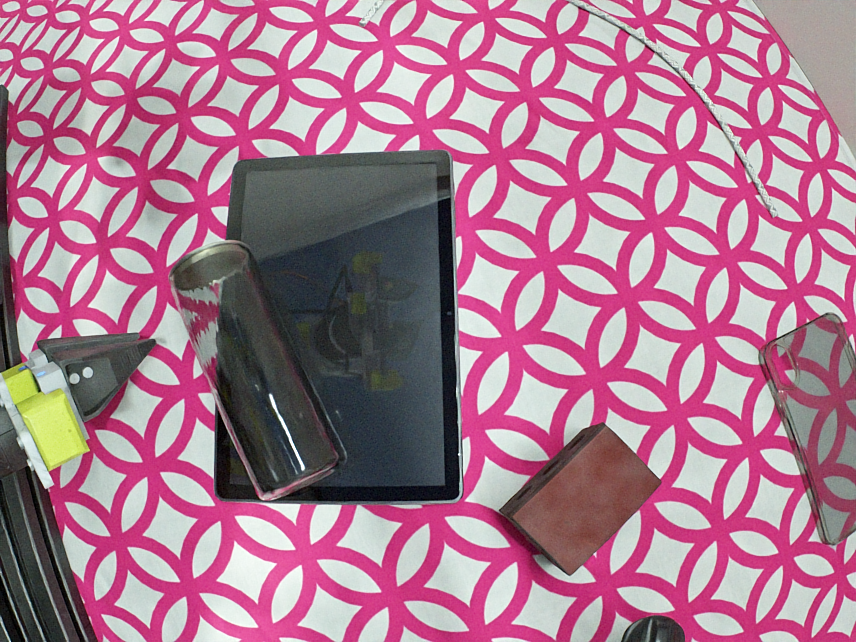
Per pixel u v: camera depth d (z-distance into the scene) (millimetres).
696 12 469
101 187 435
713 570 356
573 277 409
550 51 457
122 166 439
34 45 481
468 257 414
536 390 390
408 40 461
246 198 419
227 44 466
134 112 452
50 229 427
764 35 464
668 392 388
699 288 405
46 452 226
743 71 453
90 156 443
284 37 466
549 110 442
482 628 352
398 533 369
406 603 358
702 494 370
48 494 372
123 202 431
